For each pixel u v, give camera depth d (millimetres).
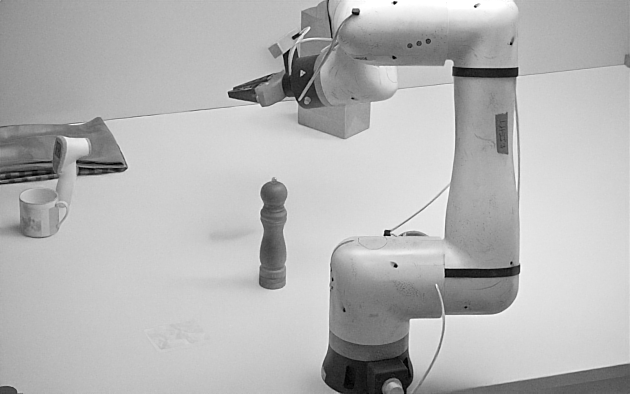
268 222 3307
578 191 3788
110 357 3128
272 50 3430
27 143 3841
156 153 3913
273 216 3301
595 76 4388
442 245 2981
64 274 3400
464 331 3239
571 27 4373
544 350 3185
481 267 2961
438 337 3217
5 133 3920
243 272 3424
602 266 3482
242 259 3472
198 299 3323
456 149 2988
